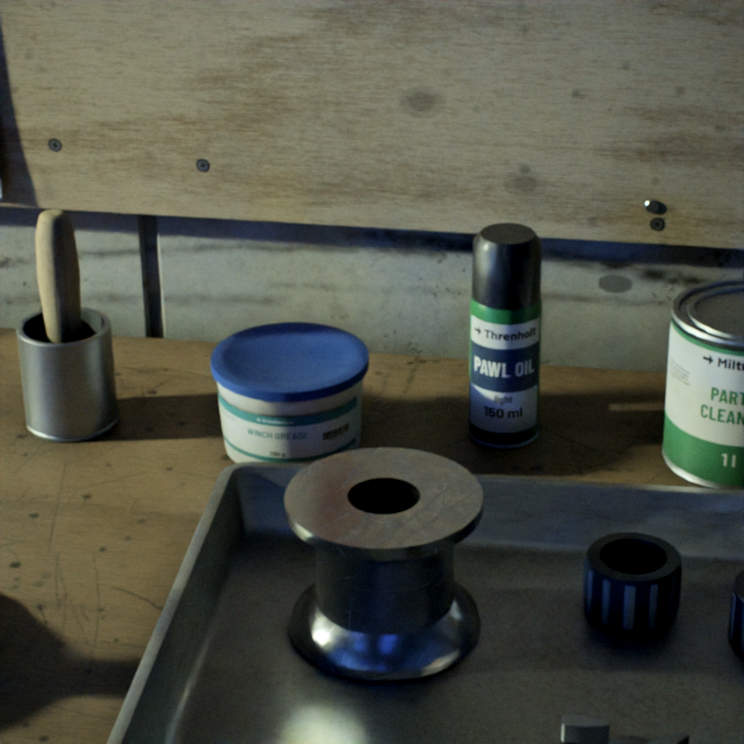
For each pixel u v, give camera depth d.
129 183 1.454
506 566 1.213
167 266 1.504
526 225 1.416
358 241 1.467
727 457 1.283
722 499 1.206
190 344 1.497
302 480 1.132
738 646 1.127
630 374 1.447
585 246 1.438
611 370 1.453
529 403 1.340
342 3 1.363
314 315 1.502
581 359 1.481
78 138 1.444
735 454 1.281
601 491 1.215
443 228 1.428
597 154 1.383
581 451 1.346
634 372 1.450
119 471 1.327
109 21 1.398
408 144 1.403
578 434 1.367
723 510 1.209
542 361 1.487
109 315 1.532
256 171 1.432
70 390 1.344
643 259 1.435
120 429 1.379
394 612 1.106
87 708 1.094
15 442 1.364
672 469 1.320
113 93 1.423
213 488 1.306
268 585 1.197
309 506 1.106
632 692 1.098
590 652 1.132
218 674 1.116
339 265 1.479
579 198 1.400
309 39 1.379
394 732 1.068
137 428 1.380
